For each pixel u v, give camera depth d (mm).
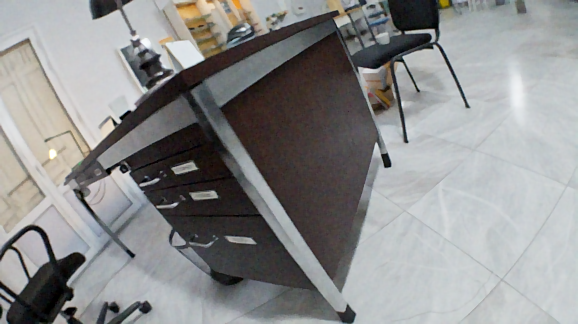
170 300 1052
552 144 690
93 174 824
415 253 726
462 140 1042
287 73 559
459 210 760
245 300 885
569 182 535
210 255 719
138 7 2691
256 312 814
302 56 632
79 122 2054
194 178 482
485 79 1377
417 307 574
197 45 3449
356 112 892
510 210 630
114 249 1923
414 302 591
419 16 1200
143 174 585
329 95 724
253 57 462
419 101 1582
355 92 926
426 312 547
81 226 1930
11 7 1323
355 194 763
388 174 1131
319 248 552
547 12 1877
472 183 817
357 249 864
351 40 6438
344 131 768
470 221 699
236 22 4229
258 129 451
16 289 1244
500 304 440
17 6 1380
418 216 843
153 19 2887
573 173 543
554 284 372
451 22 3379
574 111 710
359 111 922
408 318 560
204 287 1044
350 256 853
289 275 576
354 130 842
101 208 2160
